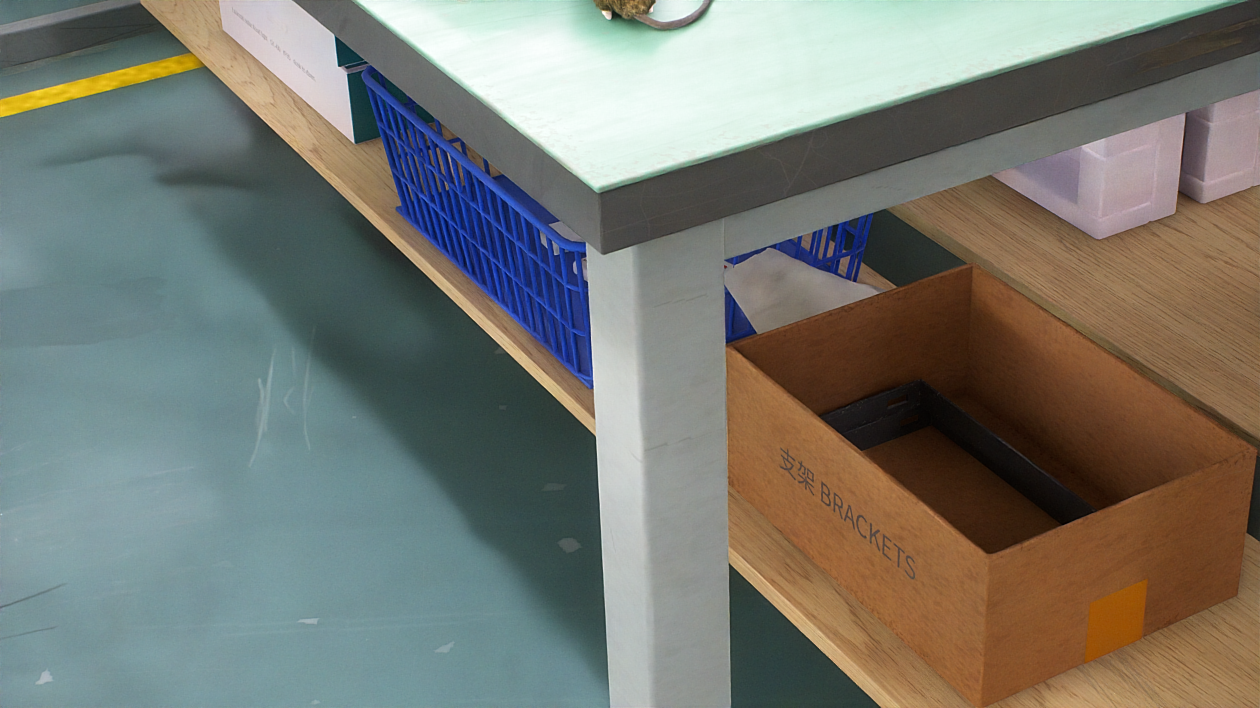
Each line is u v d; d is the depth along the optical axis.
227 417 2.082
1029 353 1.629
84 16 2.488
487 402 2.088
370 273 2.307
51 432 2.071
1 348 2.205
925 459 1.645
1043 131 0.902
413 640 1.789
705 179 0.779
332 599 1.839
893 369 1.666
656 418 0.857
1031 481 1.565
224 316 2.243
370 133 2.145
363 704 1.724
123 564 1.891
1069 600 1.409
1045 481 1.549
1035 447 1.653
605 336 0.860
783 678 1.732
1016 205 1.990
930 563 1.412
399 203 2.036
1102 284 1.865
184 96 2.700
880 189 0.870
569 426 2.048
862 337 1.634
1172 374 1.742
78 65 2.791
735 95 0.813
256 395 2.113
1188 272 1.877
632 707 0.948
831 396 1.645
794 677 1.733
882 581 1.474
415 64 0.871
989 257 1.911
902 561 1.442
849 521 1.489
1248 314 1.815
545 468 1.991
